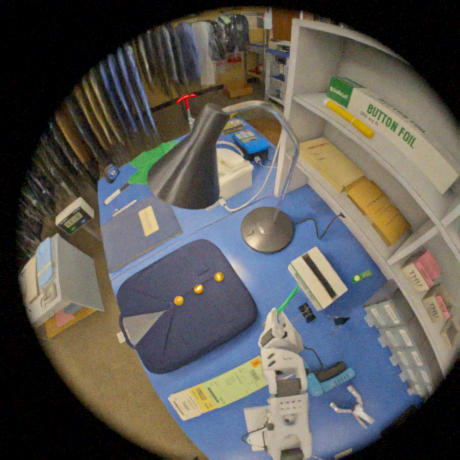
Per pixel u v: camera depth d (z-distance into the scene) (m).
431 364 0.284
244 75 2.803
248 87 2.551
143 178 0.710
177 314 0.457
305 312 0.480
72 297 0.933
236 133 0.772
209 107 0.209
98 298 1.263
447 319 0.278
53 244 0.945
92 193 1.822
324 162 0.429
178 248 0.545
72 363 1.002
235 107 0.227
